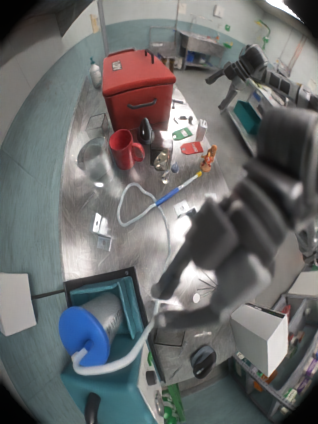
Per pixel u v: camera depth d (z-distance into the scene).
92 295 0.286
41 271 0.185
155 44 1.902
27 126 0.158
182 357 0.276
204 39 1.623
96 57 0.776
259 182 0.069
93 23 0.459
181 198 0.411
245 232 0.067
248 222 0.066
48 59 0.157
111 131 0.480
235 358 0.697
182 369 0.262
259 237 0.061
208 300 0.330
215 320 0.078
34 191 0.203
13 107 0.092
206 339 0.294
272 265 0.097
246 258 0.066
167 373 0.257
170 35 1.723
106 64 0.374
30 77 0.113
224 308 0.074
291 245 1.284
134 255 0.359
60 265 0.264
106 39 1.368
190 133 0.488
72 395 0.066
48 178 0.266
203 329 0.304
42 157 0.236
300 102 0.174
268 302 1.074
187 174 0.435
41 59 0.124
